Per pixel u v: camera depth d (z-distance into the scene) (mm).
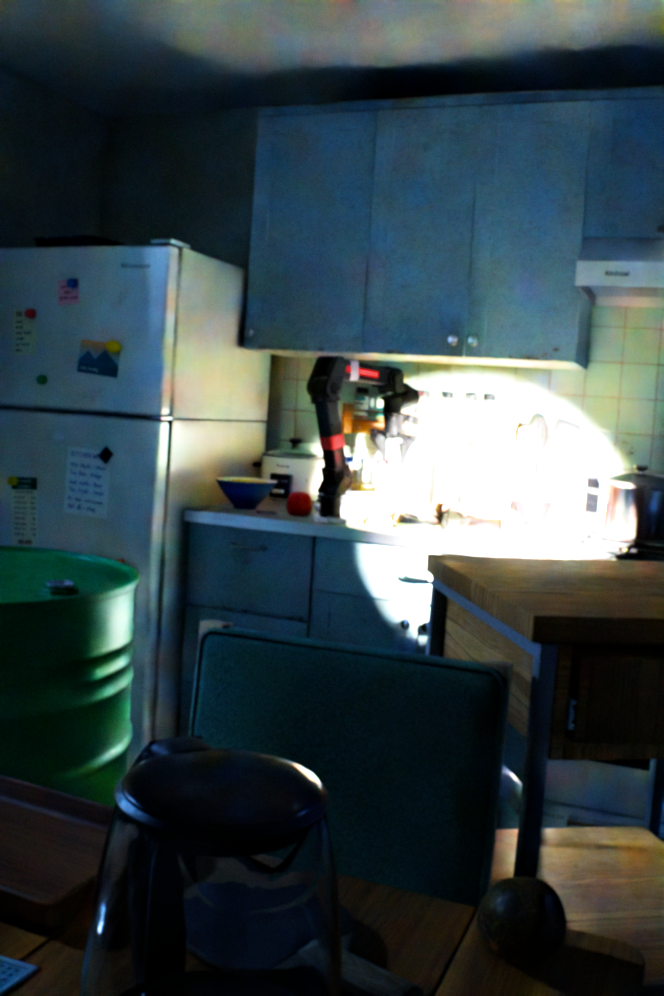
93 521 2773
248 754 604
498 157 2736
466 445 3122
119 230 3592
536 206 2702
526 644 1236
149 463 2694
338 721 1235
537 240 2705
